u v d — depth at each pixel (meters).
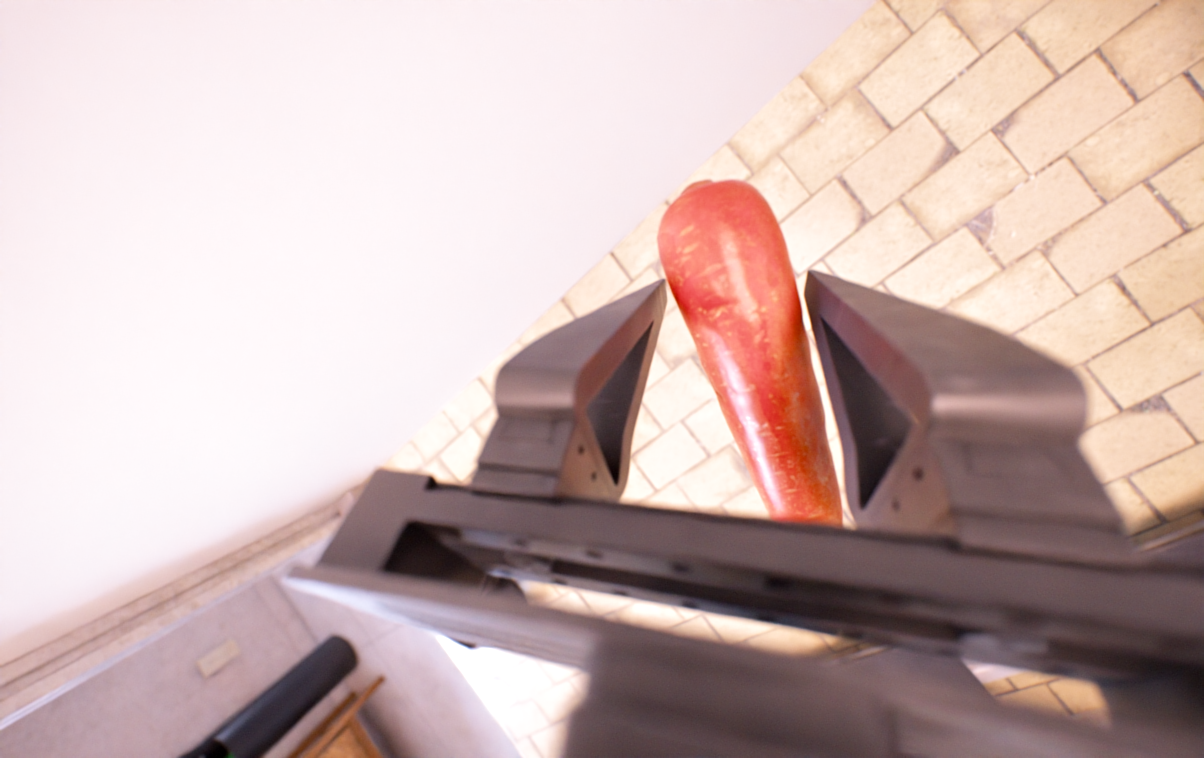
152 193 0.119
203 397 0.210
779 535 0.060
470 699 1.698
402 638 1.752
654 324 0.132
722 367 0.127
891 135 0.358
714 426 0.449
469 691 1.691
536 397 0.082
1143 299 0.330
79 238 0.117
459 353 0.408
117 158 0.107
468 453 0.553
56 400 0.156
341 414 0.344
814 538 0.059
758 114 0.385
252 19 0.101
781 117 0.380
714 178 0.405
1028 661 0.064
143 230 0.126
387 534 0.075
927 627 0.068
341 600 0.075
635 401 0.120
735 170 0.399
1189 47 0.298
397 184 0.175
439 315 0.307
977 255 0.356
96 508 0.231
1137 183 0.319
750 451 0.137
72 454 0.184
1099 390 0.348
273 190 0.142
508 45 0.154
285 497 0.433
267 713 1.525
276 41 0.108
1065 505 0.053
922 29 0.340
